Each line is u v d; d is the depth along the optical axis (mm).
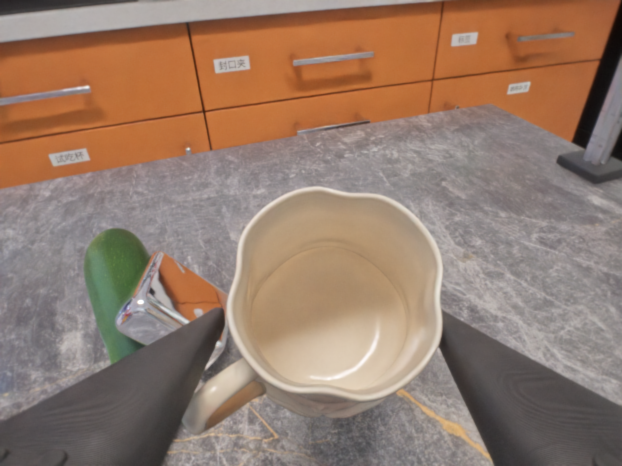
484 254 377
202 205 457
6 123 636
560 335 301
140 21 604
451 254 378
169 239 408
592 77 986
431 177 494
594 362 281
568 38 898
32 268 378
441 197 457
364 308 209
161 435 87
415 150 554
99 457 71
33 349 302
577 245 384
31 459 69
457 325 125
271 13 658
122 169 533
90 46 617
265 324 203
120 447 74
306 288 212
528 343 296
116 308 276
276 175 508
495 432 85
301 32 708
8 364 292
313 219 155
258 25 679
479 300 331
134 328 241
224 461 235
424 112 885
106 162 724
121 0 605
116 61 640
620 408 82
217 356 260
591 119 1486
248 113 760
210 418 134
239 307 129
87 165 716
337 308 209
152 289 250
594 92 1450
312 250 206
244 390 153
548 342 296
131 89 671
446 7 767
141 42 637
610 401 85
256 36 688
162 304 247
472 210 435
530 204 442
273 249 160
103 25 591
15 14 568
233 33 674
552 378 94
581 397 86
